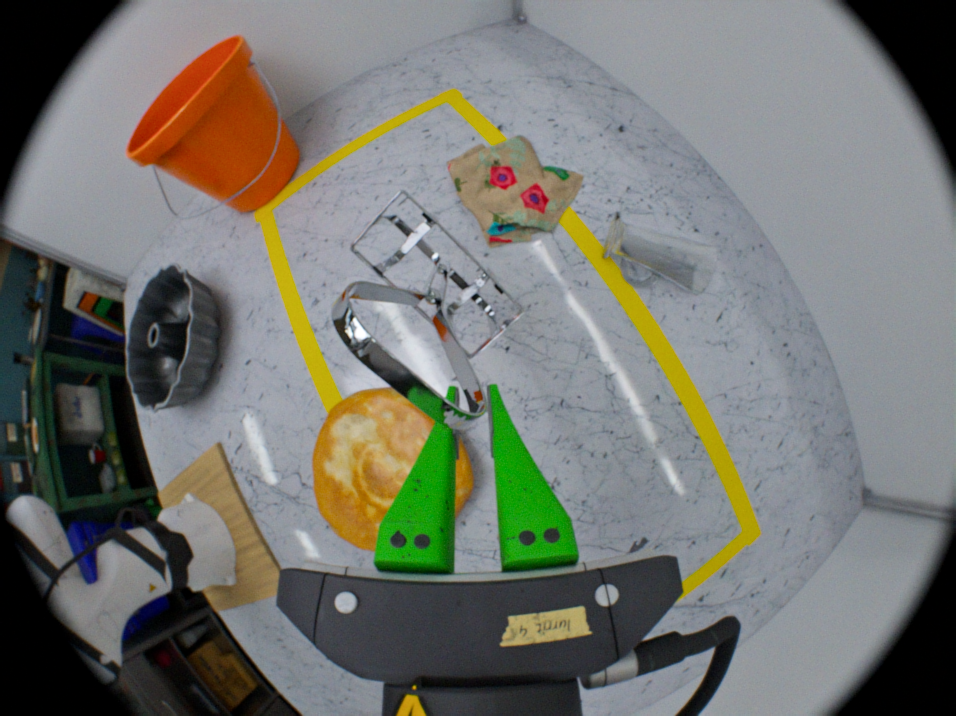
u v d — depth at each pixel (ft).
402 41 1.641
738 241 1.359
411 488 0.304
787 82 0.651
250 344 1.467
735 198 1.397
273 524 1.314
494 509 1.266
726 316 1.308
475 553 1.240
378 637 0.168
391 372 0.324
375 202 1.529
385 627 0.175
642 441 1.261
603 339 1.340
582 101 1.558
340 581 0.203
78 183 0.773
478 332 1.383
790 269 1.281
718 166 1.383
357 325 0.307
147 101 0.836
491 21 1.746
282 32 1.102
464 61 1.688
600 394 1.306
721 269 1.344
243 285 1.529
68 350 3.378
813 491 1.109
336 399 1.385
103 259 1.366
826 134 0.642
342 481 1.197
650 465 1.242
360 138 1.620
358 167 1.581
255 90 1.010
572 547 0.243
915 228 0.410
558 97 1.572
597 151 1.489
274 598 1.246
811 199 0.925
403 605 0.191
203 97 0.739
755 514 1.143
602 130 1.512
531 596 0.197
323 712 1.083
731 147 1.212
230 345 1.479
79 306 2.586
